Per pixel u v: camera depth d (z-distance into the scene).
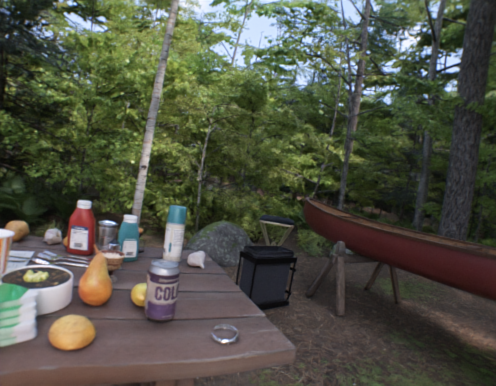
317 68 7.791
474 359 1.732
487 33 3.975
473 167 4.126
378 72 14.434
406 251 1.936
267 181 8.838
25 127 3.390
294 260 2.413
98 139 3.362
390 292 3.199
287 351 0.481
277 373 1.422
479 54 4.018
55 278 0.487
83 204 0.790
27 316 0.358
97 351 0.373
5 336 0.336
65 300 0.473
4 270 0.458
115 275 0.697
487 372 1.595
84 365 0.337
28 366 0.311
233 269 3.362
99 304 0.509
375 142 6.859
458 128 4.265
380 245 2.178
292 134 5.374
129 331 0.450
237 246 3.689
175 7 2.339
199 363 0.410
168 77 4.502
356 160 10.184
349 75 5.763
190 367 0.404
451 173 4.348
